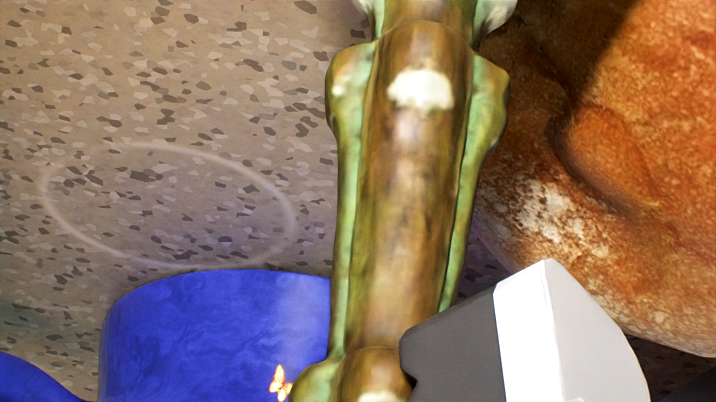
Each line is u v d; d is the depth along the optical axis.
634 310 0.301
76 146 0.402
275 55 0.366
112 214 0.424
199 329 0.434
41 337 0.481
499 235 0.309
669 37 0.269
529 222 0.303
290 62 0.367
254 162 0.399
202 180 0.408
